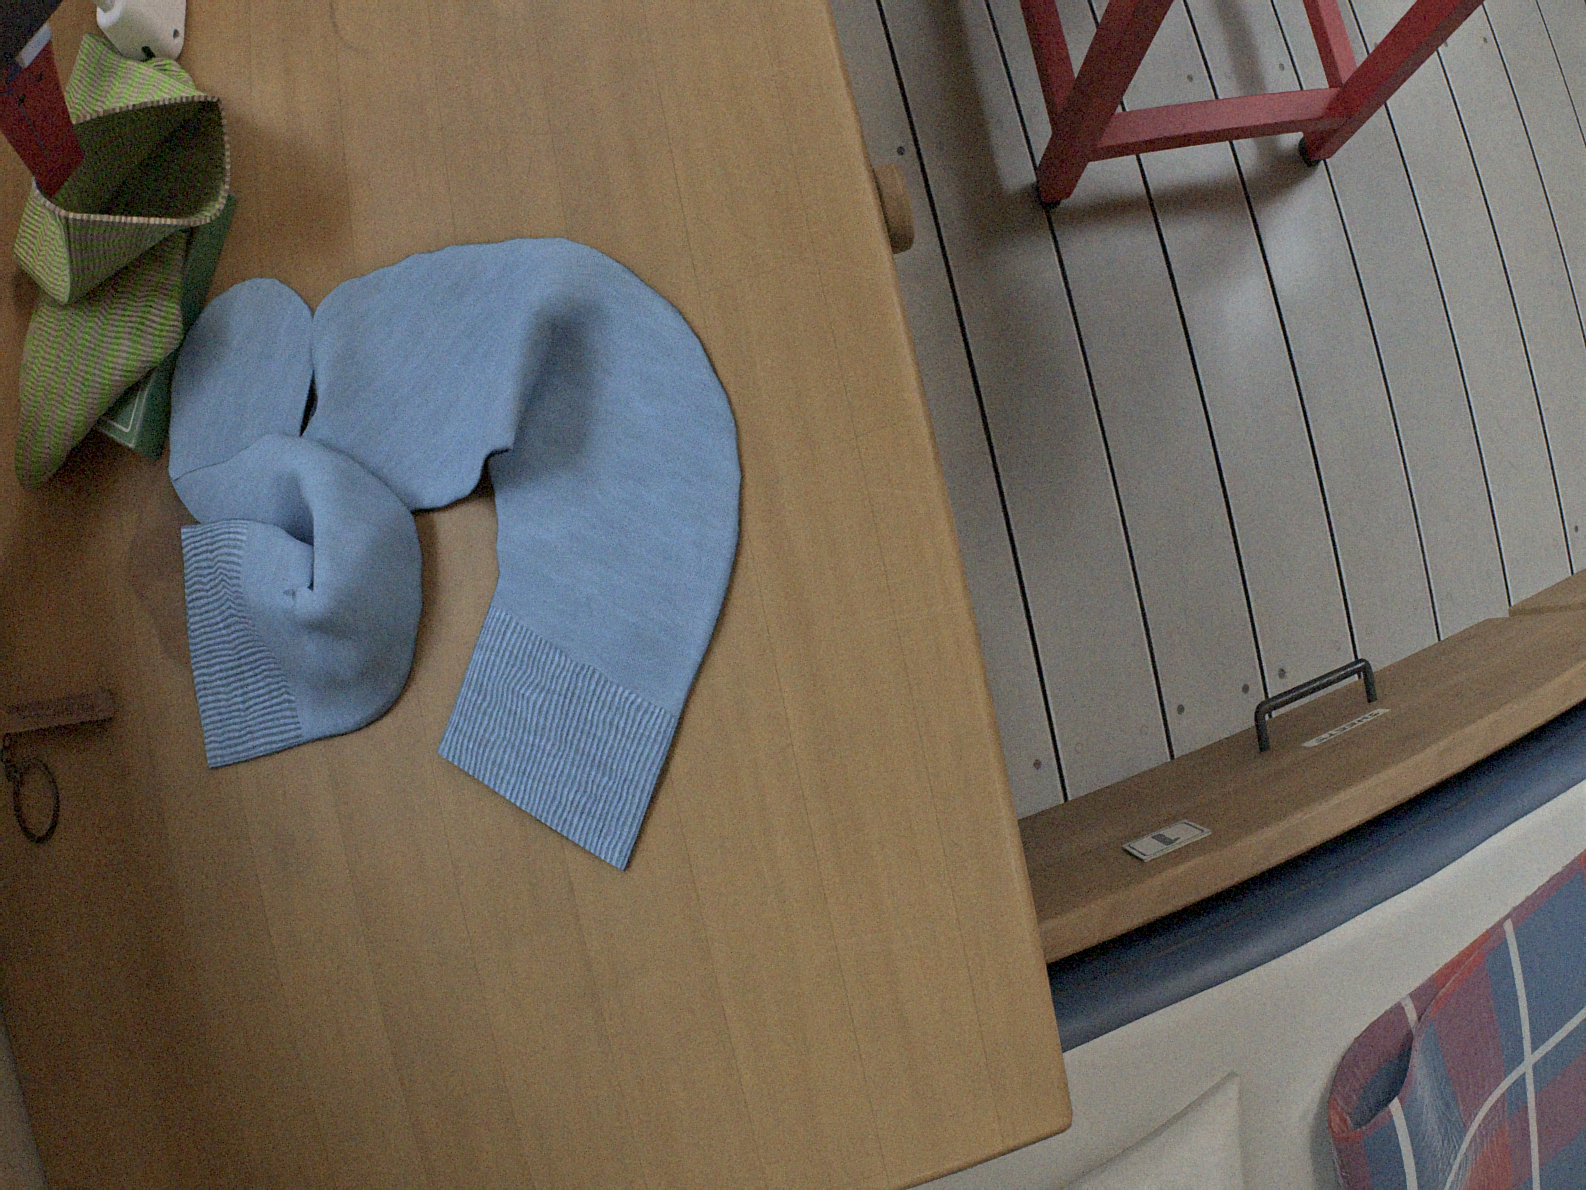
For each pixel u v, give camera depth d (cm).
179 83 32.4
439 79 34.3
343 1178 32.2
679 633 32.8
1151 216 111.7
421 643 33.2
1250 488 110.0
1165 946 68.8
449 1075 32.5
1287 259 111.4
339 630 30.3
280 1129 32.3
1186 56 112.8
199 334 33.2
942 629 33.2
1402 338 110.9
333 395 31.8
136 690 33.2
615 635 32.6
